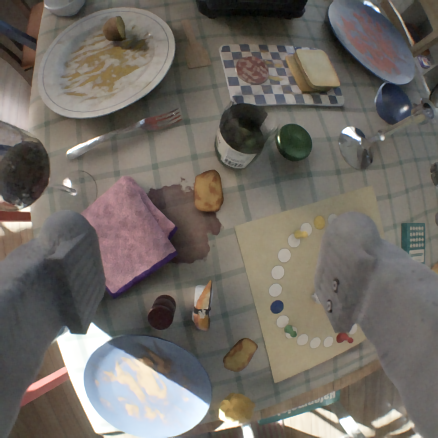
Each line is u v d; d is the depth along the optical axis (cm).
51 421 90.8
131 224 28.9
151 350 29.3
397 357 5.1
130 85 30.8
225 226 32.4
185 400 29.2
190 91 33.3
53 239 8.3
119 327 30.1
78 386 28.3
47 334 6.4
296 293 32.3
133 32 32.3
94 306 9.3
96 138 30.2
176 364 29.5
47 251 7.9
